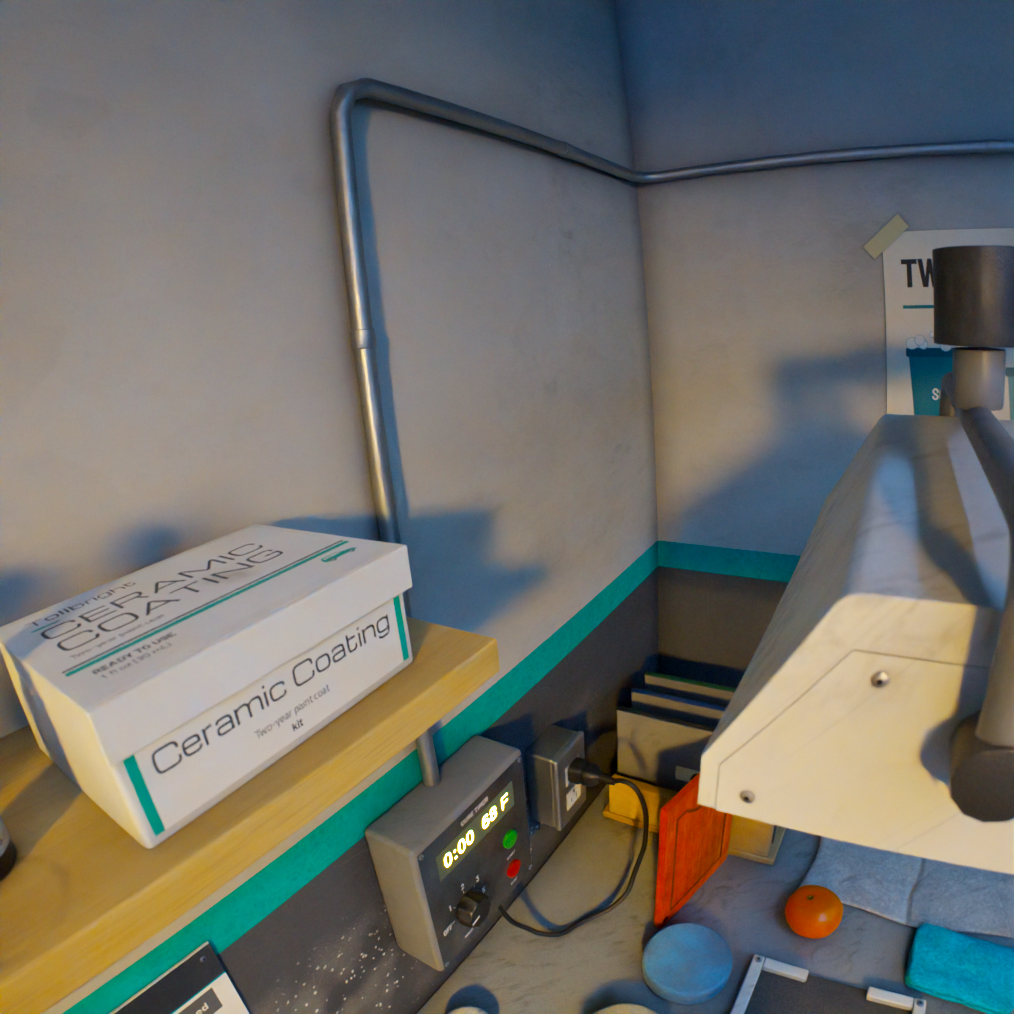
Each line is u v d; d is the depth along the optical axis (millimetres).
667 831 626
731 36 735
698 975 579
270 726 256
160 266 338
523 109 631
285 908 444
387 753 289
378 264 485
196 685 219
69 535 309
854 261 745
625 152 849
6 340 270
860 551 208
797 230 777
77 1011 296
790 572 917
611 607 903
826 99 697
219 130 355
